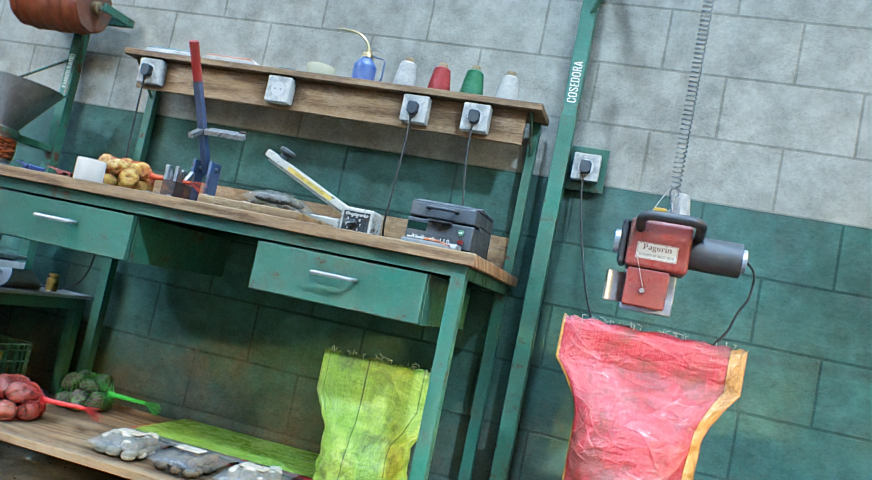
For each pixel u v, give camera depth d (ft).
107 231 6.732
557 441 7.787
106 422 7.857
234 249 8.908
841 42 7.647
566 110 7.953
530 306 7.781
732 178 7.721
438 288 6.384
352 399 6.714
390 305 6.044
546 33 8.369
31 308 9.447
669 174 7.870
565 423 7.792
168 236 7.210
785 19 7.801
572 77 7.984
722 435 7.435
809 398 7.299
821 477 7.189
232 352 8.746
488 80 8.454
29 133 9.792
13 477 7.210
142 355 9.008
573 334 6.528
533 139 8.082
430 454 5.872
